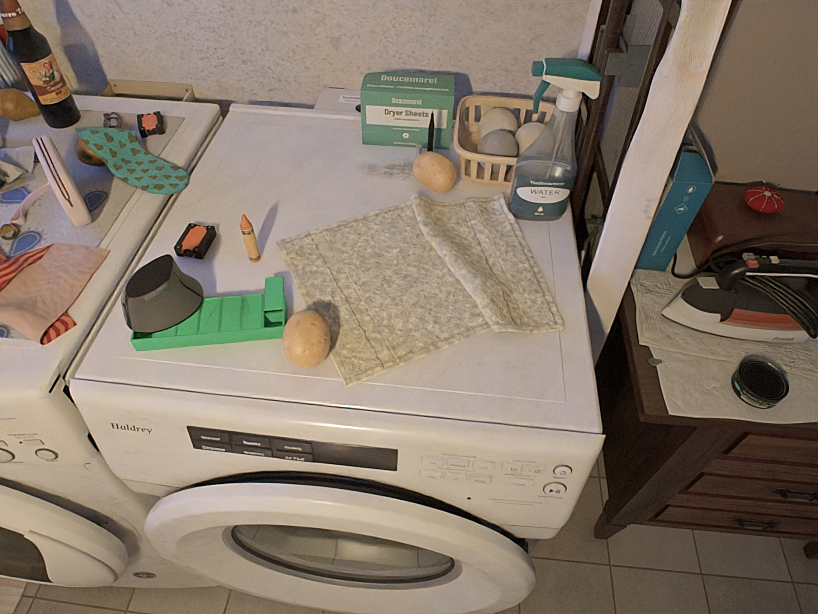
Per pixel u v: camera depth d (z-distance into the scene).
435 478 0.699
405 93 0.954
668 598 1.413
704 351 1.003
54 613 1.350
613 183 0.846
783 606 1.403
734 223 1.083
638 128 0.654
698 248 1.139
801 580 1.445
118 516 0.988
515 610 1.388
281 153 1.015
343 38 1.123
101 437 0.728
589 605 1.399
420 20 1.079
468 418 0.672
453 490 0.719
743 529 1.343
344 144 1.039
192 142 1.026
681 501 1.242
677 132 0.632
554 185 0.847
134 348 0.723
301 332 0.677
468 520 0.730
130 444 0.729
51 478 0.821
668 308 1.038
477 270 0.806
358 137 1.055
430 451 0.669
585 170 0.905
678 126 0.626
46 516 0.845
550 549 1.489
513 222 0.893
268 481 0.755
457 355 0.729
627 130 0.824
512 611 1.387
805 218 1.100
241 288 0.796
